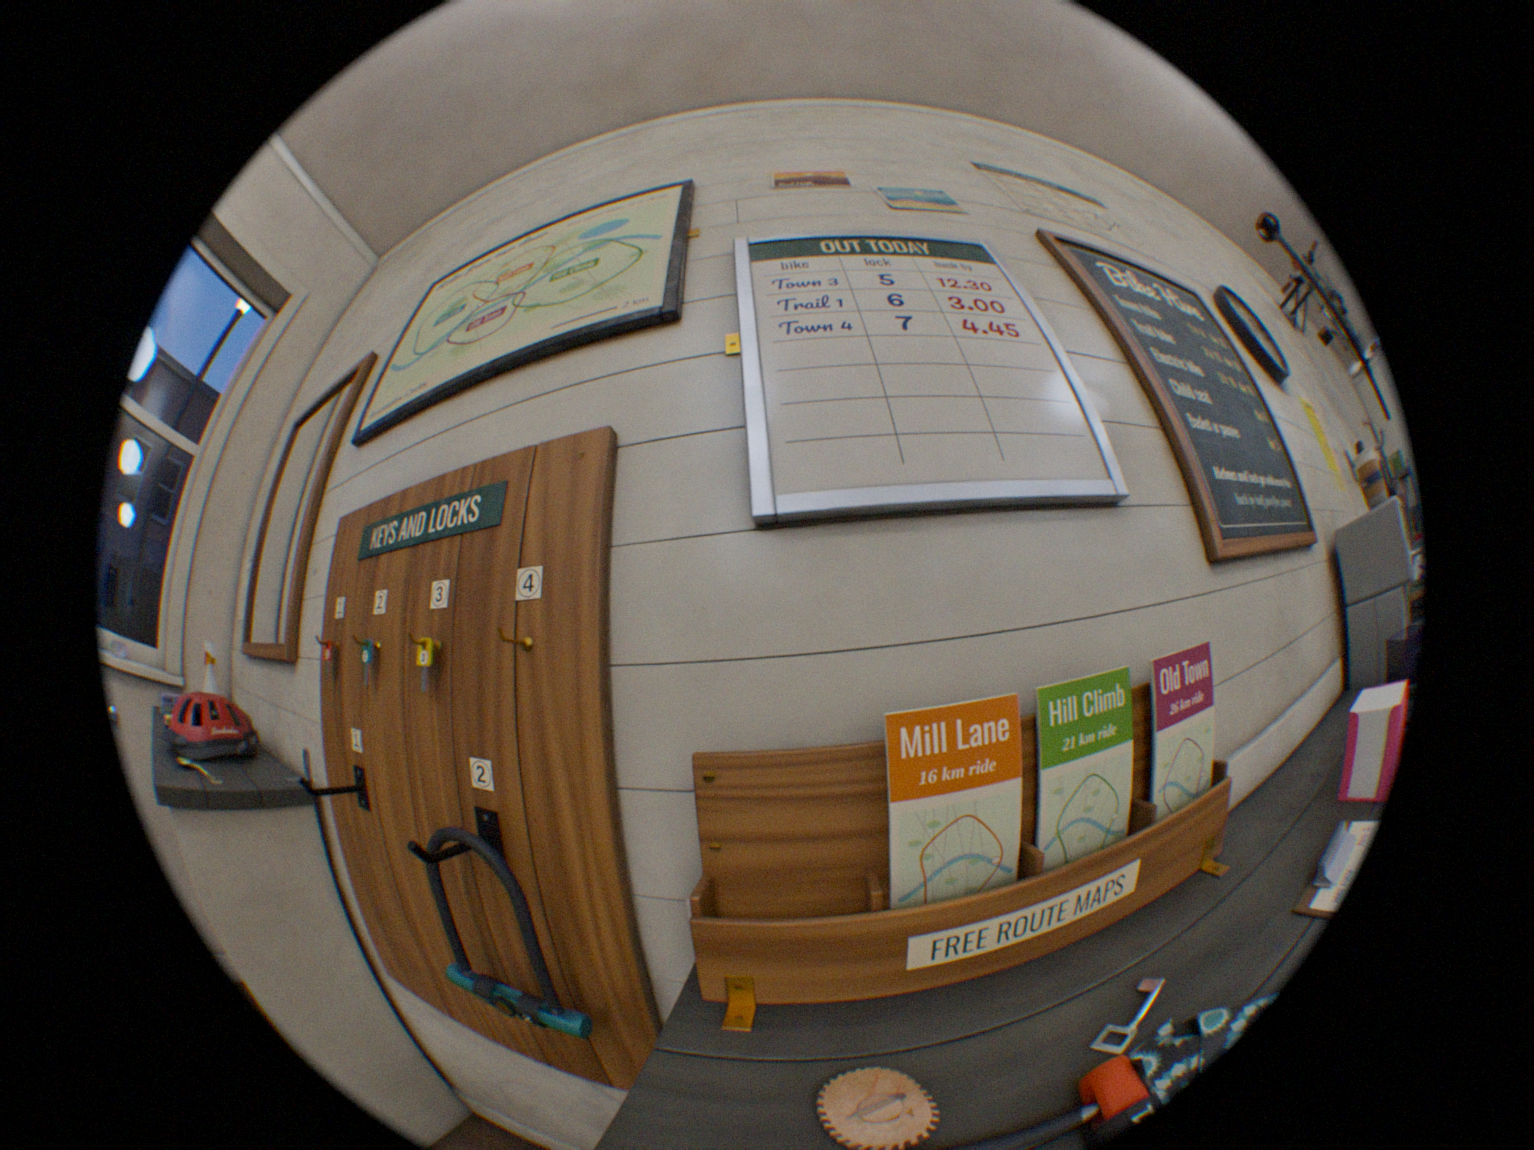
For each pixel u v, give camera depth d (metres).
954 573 0.315
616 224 0.491
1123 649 0.278
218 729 0.195
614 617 0.338
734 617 0.327
